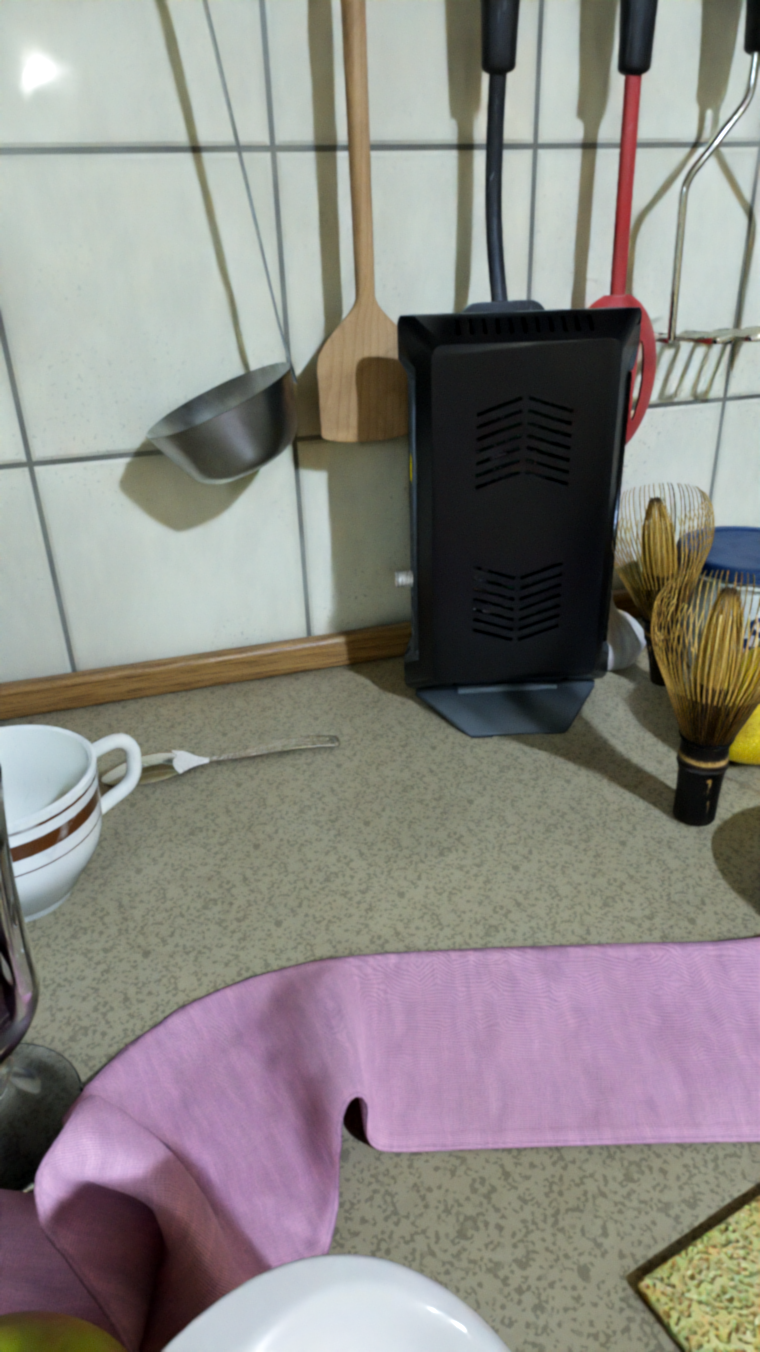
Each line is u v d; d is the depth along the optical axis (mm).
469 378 434
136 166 444
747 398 607
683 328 571
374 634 586
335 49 448
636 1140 280
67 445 491
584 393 440
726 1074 300
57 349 469
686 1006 326
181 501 523
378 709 537
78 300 462
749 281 570
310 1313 148
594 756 483
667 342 530
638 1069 302
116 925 376
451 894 387
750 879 390
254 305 489
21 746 407
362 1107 277
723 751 404
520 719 512
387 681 569
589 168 510
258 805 451
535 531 472
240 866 408
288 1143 281
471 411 441
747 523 653
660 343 570
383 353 485
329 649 580
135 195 450
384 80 460
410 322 436
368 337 479
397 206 488
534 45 474
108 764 490
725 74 510
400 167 480
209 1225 229
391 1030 320
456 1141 281
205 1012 330
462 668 507
